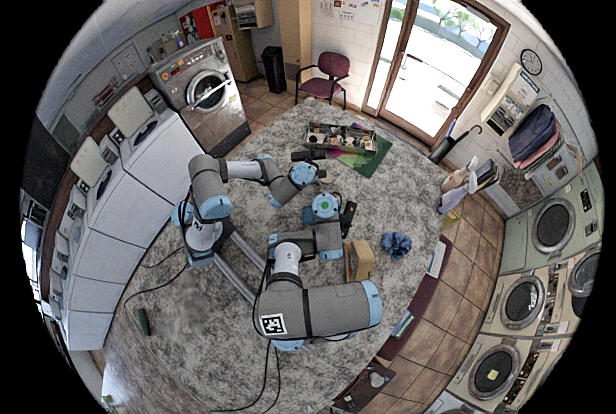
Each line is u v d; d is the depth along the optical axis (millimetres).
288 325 186
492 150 1273
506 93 630
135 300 513
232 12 1358
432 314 1250
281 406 379
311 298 208
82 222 646
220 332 515
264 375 448
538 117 450
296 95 2039
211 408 322
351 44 1480
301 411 369
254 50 2277
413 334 1186
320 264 640
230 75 1301
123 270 1153
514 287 902
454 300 1281
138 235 1266
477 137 1342
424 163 844
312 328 187
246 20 1444
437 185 788
